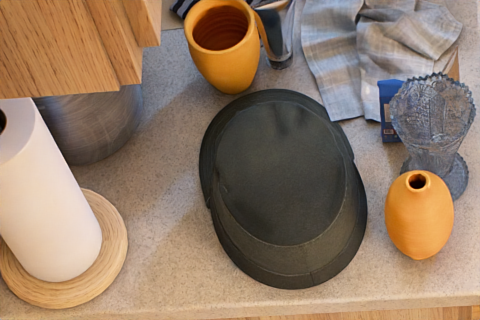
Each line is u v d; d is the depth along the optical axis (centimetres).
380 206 159.2
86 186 166.1
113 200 164.8
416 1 168.1
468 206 157.6
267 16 159.8
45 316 160.2
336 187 150.6
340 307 157.0
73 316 160.0
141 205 163.9
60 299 158.7
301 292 156.4
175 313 158.9
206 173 163.0
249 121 155.1
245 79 163.8
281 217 149.5
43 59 111.9
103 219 162.1
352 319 163.5
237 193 151.3
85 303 159.8
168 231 162.0
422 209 145.0
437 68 165.4
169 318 160.3
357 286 155.7
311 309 157.6
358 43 165.8
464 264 154.8
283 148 152.5
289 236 149.0
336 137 153.0
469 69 164.7
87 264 158.8
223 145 154.2
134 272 160.5
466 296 153.9
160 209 163.3
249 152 153.0
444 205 145.7
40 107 151.5
